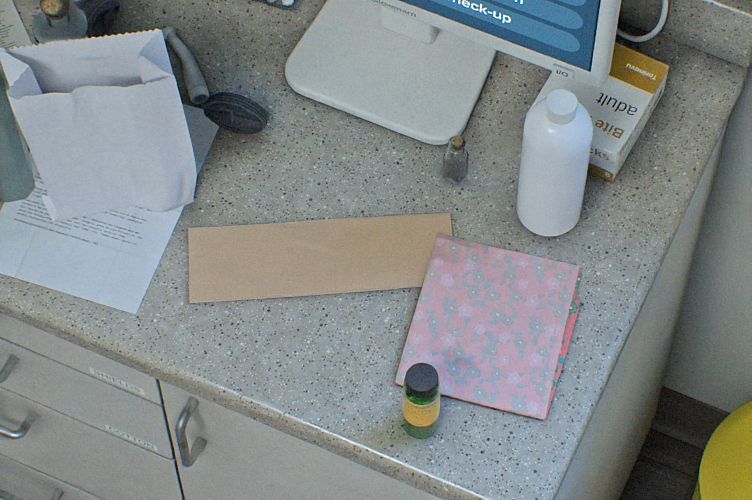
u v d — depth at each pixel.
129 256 2.146
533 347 2.095
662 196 2.182
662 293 2.427
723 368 2.856
